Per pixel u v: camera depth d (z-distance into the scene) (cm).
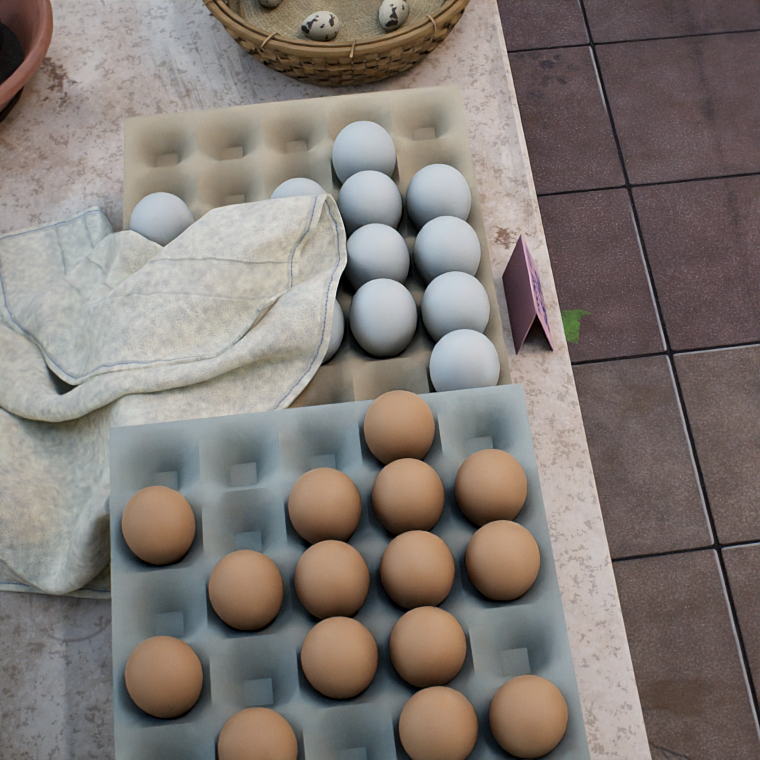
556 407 123.6
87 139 139.5
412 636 91.9
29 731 106.3
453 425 105.6
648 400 224.6
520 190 136.8
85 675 109.0
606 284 236.8
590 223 243.8
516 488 98.9
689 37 268.9
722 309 234.5
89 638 110.8
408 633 92.0
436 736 88.5
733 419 222.9
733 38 269.0
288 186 118.5
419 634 91.8
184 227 117.7
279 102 129.4
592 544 116.4
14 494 111.5
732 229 243.7
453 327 113.2
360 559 95.7
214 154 127.8
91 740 106.1
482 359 110.0
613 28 269.8
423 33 137.6
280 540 99.4
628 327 232.1
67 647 110.3
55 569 111.6
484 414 106.3
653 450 219.6
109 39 147.2
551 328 128.1
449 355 109.9
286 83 144.0
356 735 93.0
